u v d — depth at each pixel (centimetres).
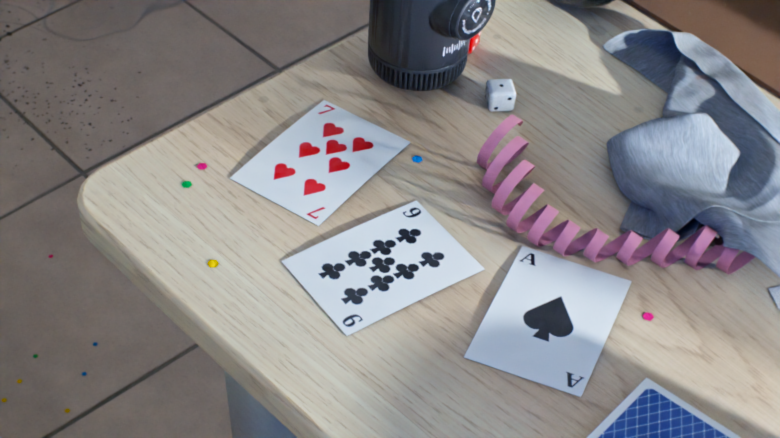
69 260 169.6
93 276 168.0
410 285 73.0
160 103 190.8
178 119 188.7
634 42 88.4
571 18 90.2
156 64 196.7
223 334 70.3
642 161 78.5
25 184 178.6
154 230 75.1
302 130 81.0
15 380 156.1
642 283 74.0
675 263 75.2
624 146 79.1
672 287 73.9
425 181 78.7
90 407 154.2
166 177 78.0
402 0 77.3
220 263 73.6
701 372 69.9
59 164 181.5
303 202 77.0
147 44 199.9
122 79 194.1
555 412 67.8
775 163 79.0
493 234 76.1
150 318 163.8
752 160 80.6
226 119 81.6
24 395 154.7
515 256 75.0
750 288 74.1
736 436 65.8
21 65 195.5
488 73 85.7
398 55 80.5
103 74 194.7
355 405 67.5
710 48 86.9
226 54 198.9
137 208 76.2
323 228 75.8
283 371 68.8
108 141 185.0
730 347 71.1
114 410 154.0
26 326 161.8
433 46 79.7
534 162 80.3
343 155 79.7
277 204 76.9
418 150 80.5
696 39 87.5
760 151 80.3
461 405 67.8
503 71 85.9
